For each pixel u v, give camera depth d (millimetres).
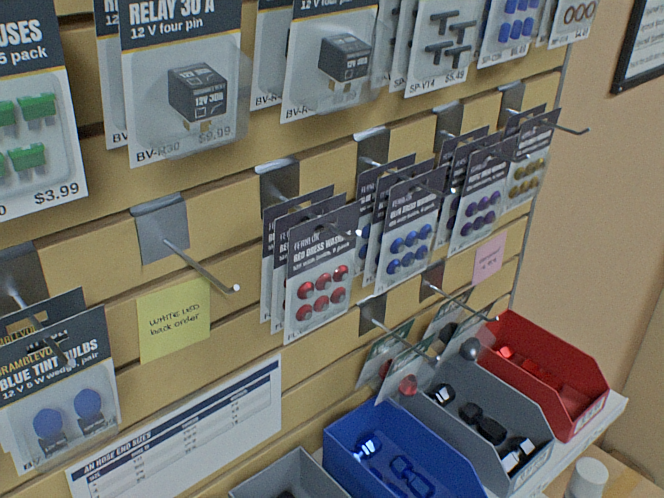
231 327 656
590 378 945
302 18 455
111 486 633
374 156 686
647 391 1958
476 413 896
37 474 586
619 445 2110
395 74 572
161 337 596
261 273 619
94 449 607
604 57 982
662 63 1127
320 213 632
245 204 596
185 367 636
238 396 704
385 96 660
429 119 726
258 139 572
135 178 506
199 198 557
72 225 487
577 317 1429
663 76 1165
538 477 843
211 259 614
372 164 688
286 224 574
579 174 1106
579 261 1287
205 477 737
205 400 669
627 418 2049
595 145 1098
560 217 1131
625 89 1048
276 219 561
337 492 741
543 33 720
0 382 431
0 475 544
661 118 1247
